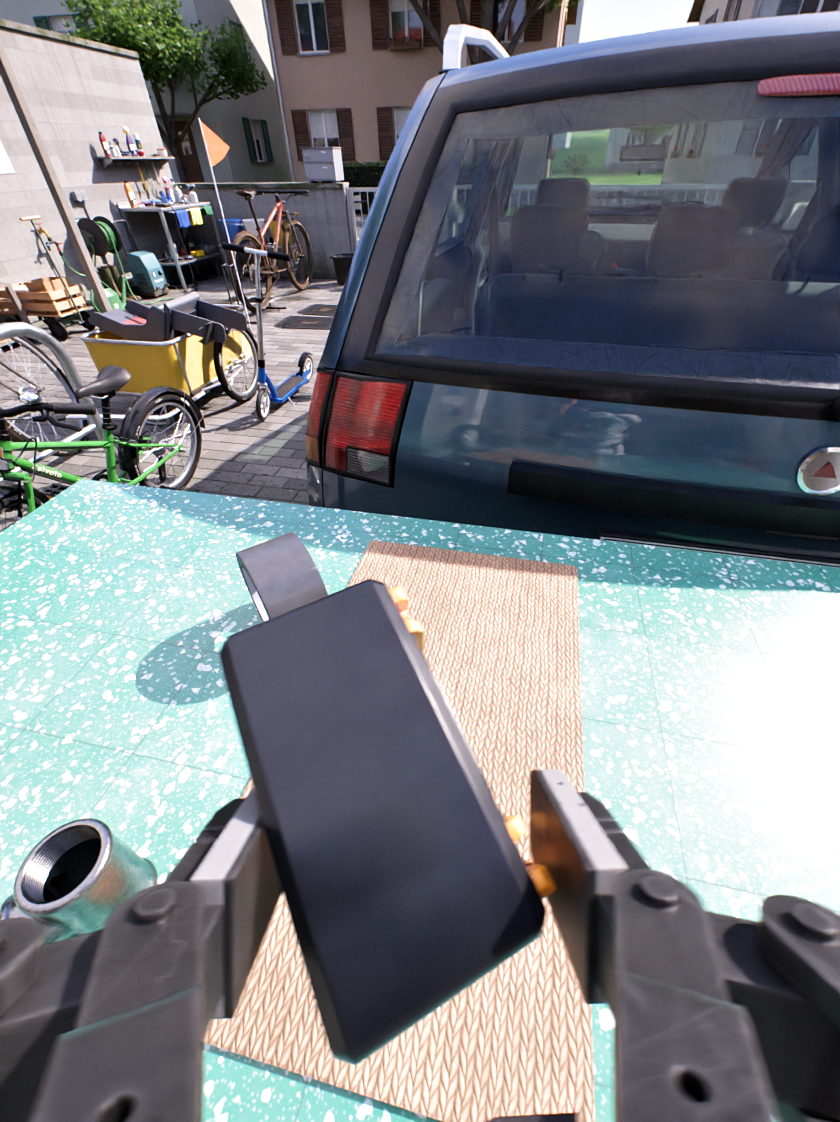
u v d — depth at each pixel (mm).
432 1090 266
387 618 106
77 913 284
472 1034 283
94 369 3746
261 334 2694
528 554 632
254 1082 272
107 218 5359
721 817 378
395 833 85
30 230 4589
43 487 2387
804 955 58
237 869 75
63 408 1408
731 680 477
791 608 552
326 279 6497
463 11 12100
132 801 392
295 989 299
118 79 5277
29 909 270
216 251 6651
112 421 2991
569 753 416
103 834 300
